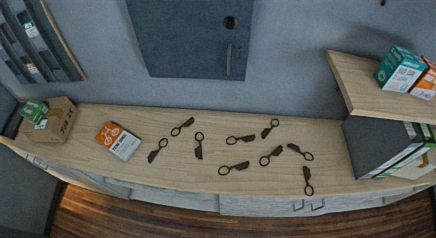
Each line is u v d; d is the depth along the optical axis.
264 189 0.617
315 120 0.779
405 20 0.338
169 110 0.817
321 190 0.602
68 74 0.641
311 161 0.670
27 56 0.528
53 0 0.385
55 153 0.682
